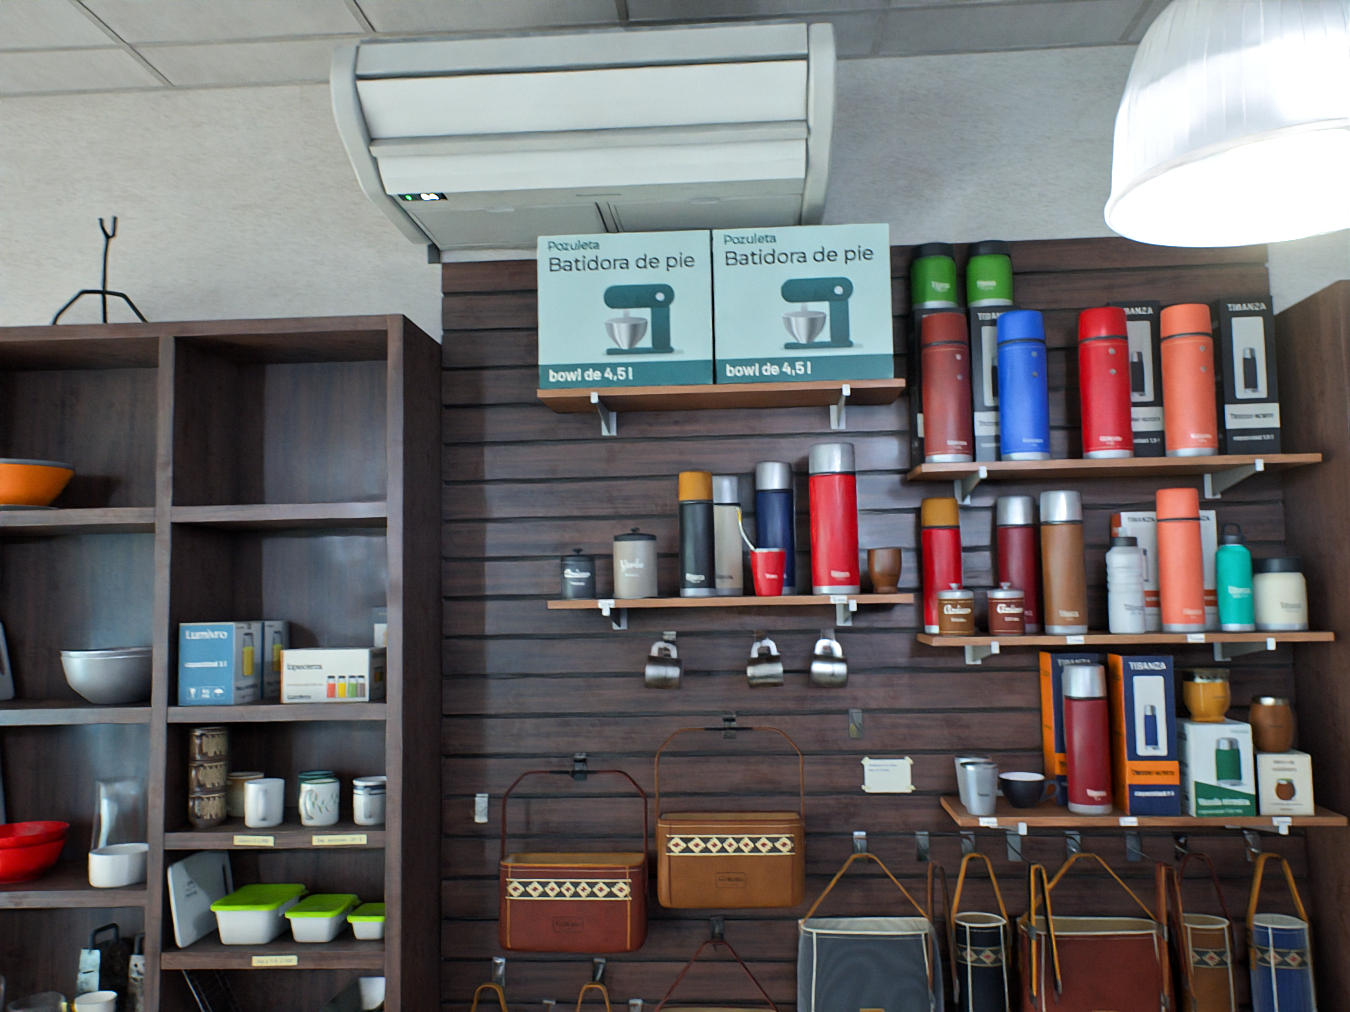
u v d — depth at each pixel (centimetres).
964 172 285.6
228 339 264.8
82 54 282.0
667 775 275.8
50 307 298.0
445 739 280.0
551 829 276.5
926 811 271.2
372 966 246.0
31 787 286.7
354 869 279.8
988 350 266.7
